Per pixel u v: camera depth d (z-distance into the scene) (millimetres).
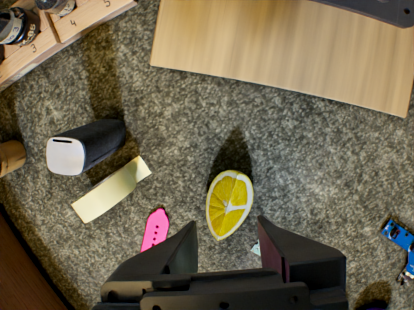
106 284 108
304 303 94
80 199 255
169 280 107
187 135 294
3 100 296
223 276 108
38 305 301
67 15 258
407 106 265
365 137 284
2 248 294
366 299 324
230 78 280
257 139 291
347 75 263
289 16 255
